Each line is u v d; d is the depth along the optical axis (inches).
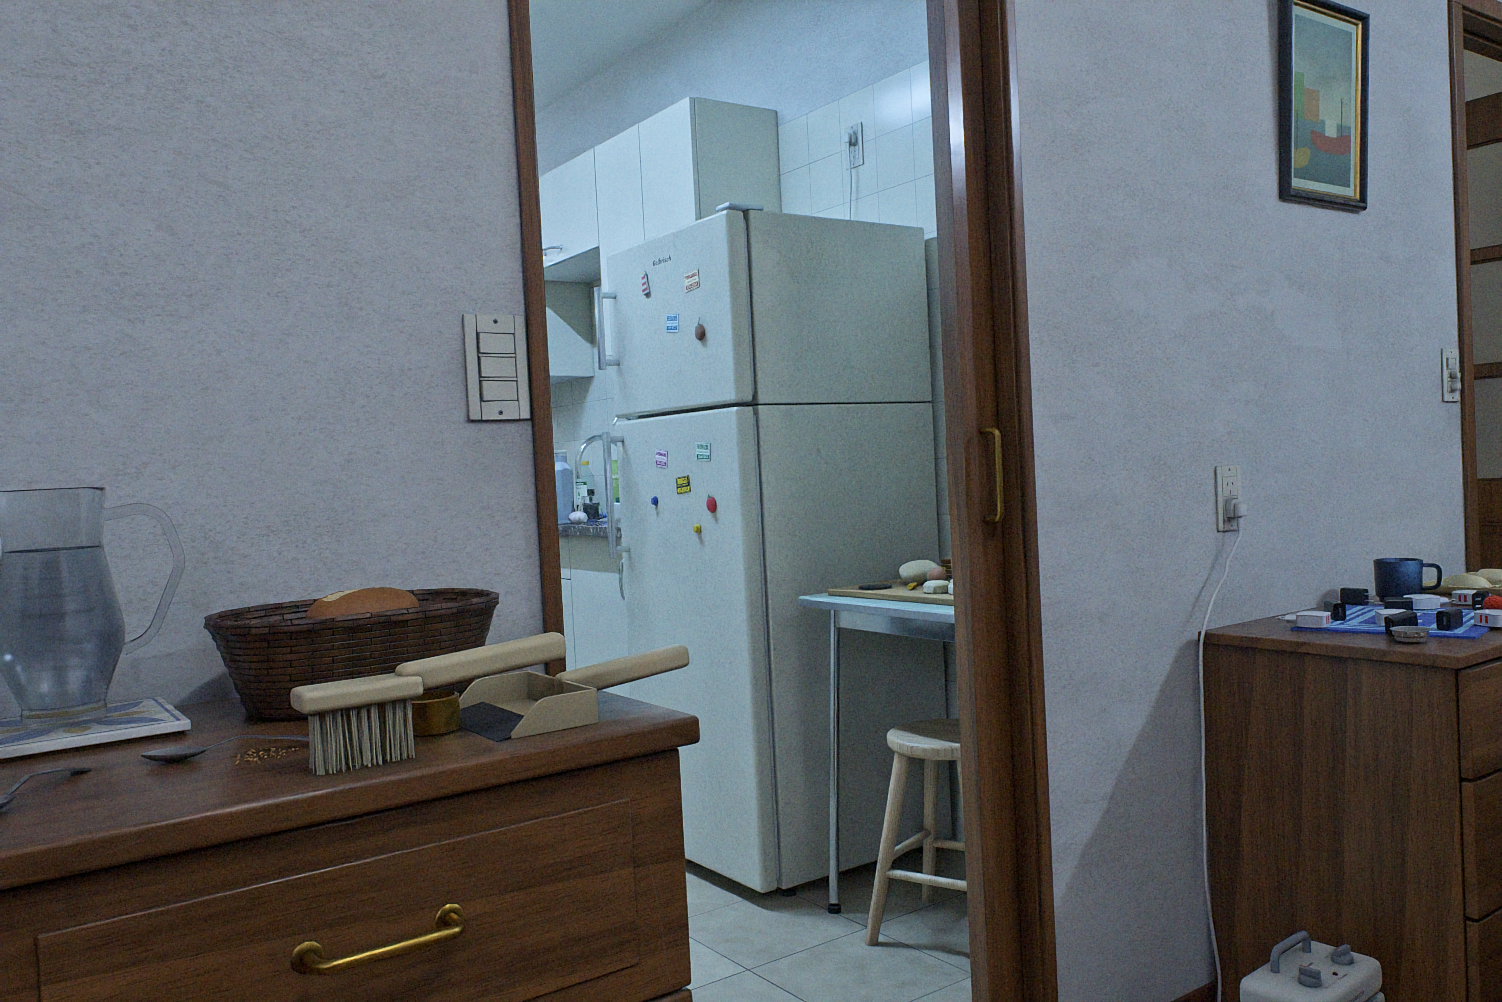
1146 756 79.87
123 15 44.29
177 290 45.32
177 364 45.31
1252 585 87.28
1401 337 100.36
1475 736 68.40
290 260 47.74
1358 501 96.13
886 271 118.36
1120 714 78.29
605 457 124.12
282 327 47.55
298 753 35.28
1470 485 106.50
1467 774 68.44
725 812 113.36
